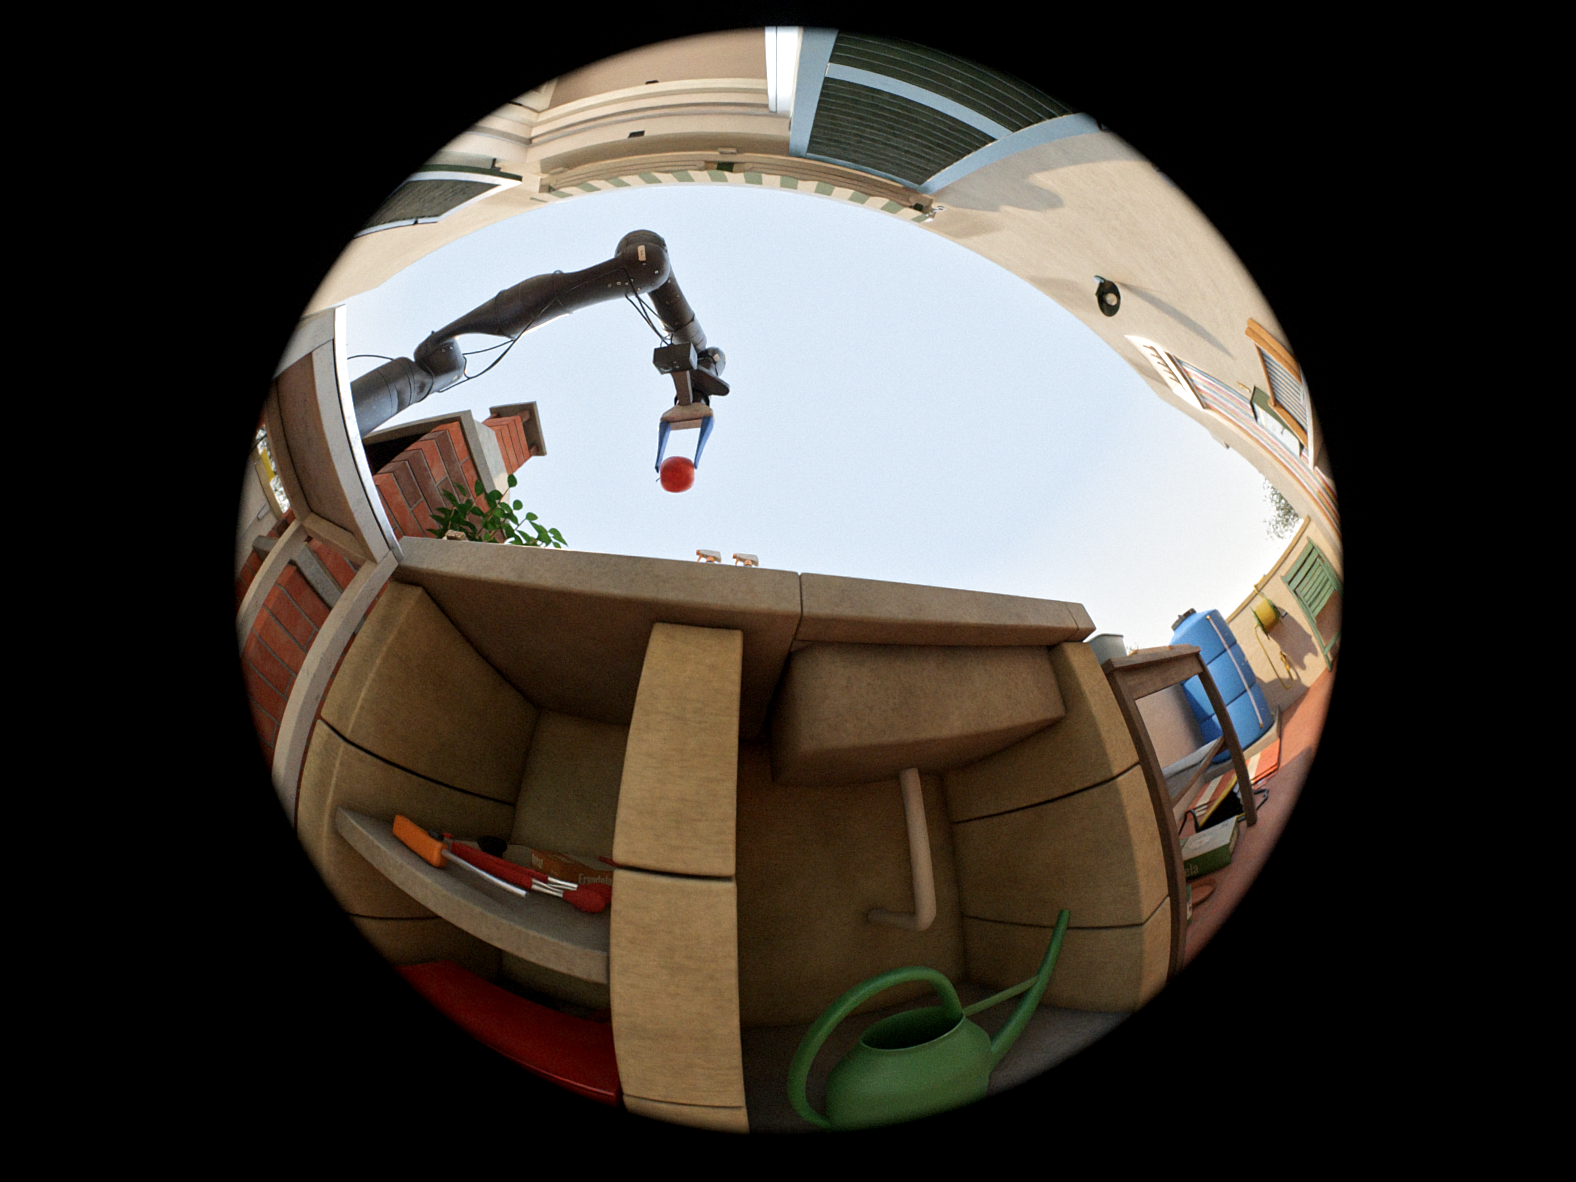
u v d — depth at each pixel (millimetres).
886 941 422
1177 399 1300
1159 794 252
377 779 155
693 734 278
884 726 353
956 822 637
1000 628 408
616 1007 86
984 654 442
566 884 247
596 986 250
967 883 489
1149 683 443
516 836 431
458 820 290
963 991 277
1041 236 670
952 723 365
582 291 307
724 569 386
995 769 544
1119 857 208
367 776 139
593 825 514
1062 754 392
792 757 401
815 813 636
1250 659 768
